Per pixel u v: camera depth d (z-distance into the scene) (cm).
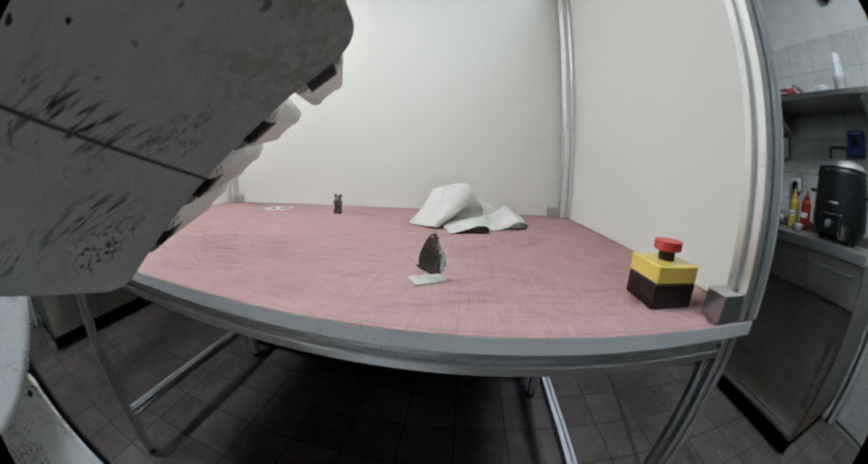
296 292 31.8
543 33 93.6
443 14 96.4
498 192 106.8
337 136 109.6
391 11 98.1
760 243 19.9
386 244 56.3
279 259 43.2
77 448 6.0
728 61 23.8
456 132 104.6
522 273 42.1
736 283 23.3
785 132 85.9
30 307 63.0
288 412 98.4
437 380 130.6
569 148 97.9
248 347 138.0
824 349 33.7
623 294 33.4
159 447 57.1
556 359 25.8
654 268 28.6
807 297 49.5
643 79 49.1
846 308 26.0
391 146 108.1
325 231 65.4
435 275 39.5
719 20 22.7
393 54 101.5
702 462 56.8
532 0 91.1
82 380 61.5
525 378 131.0
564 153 97.7
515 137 102.5
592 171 81.6
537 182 104.5
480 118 102.7
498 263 46.8
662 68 41.5
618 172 64.8
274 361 130.8
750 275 20.8
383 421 101.9
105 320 112.3
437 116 104.3
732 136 26.4
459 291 35.1
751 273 20.7
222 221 72.1
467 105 102.4
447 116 103.9
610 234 68.7
